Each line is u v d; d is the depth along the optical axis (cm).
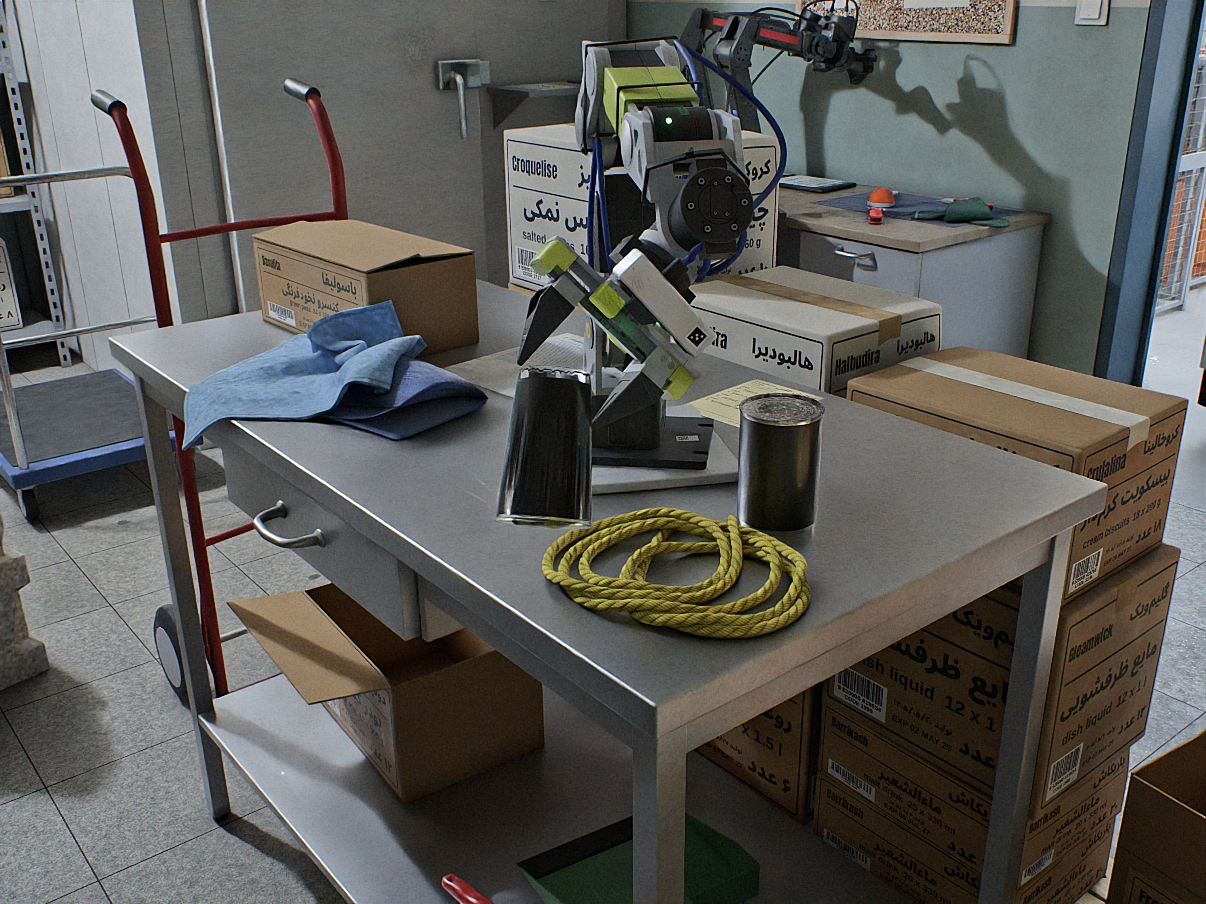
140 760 213.9
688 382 95.1
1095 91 285.6
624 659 86.7
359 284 150.0
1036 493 113.9
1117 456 132.9
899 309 162.6
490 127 387.3
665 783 87.6
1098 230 293.8
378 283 149.6
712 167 86.5
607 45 106.7
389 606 114.6
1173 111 283.9
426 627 113.2
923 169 329.7
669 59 105.4
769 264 192.4
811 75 352.5
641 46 108.3
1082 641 137.3
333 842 160.8
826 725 169.5
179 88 321.3
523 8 382.2
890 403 145.4
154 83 316.9
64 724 224.5
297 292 163.7
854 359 156.0
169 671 229.4
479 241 389.9
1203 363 345.7
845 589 96.4
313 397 140.7
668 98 98.2
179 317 340.8
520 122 394.1
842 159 351.2
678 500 113.1
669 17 393.4
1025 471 119.0
